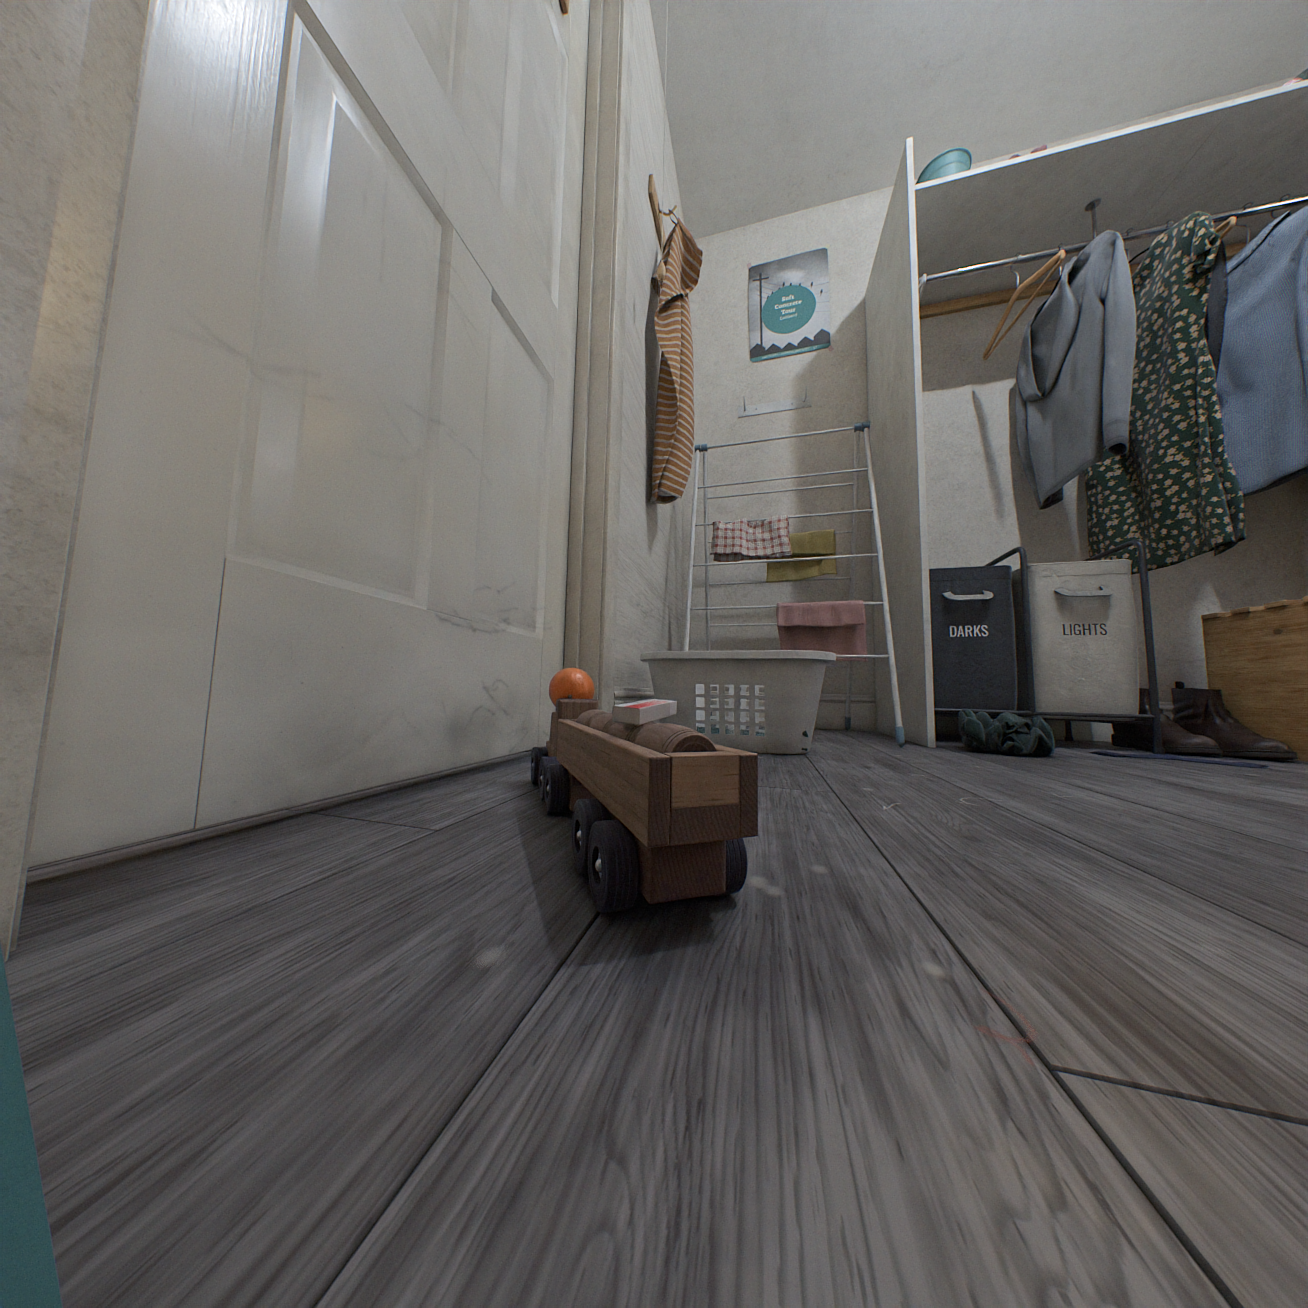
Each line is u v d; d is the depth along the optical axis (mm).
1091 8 1406
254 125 378
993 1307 93
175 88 327
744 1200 112
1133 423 1343
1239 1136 132
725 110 1674
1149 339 1295
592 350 1041
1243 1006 189
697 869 246
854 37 1481
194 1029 162
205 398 344
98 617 288
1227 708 1260
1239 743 1113
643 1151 123
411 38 550
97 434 288
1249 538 1464
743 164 1843
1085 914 268
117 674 297
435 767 589
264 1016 170
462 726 643
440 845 358
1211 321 1238
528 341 829
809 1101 140
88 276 222
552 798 440
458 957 210
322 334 440
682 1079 147
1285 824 489
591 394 1031
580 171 1071
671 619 1766
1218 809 553
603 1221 107
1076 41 1477
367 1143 124
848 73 1566
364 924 237
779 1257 101
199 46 341
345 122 465
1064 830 445
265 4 386
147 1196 110
